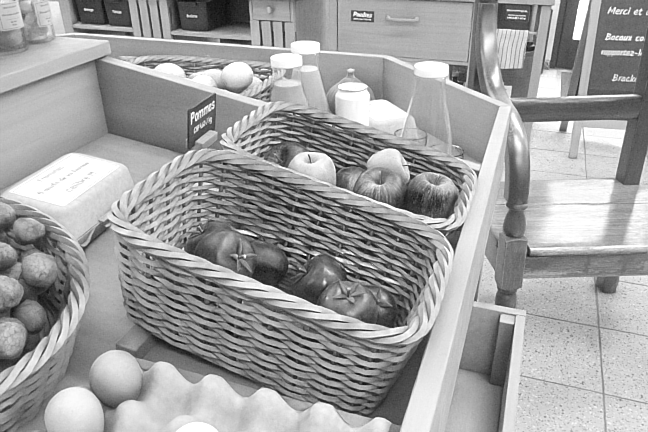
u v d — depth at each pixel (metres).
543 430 1.539
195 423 0.447
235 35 3.379
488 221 0.920
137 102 1.033
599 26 2.915
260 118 0.862
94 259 0.764
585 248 1.516
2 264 0.574
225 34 3.406
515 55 2.948
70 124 0.991
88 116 1.029
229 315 0.606
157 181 0.637
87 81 1.014
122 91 1.033
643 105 1.771
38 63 0.895
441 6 2.952
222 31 3.480
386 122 1.245
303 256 0.827
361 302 0.617
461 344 0.706
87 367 0.612
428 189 0.765
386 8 3.045
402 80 1.431
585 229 1.607
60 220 0.726
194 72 1.314
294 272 0.756
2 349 0.487
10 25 0.926
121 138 1.070
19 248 0.675
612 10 2.886
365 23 3.115
